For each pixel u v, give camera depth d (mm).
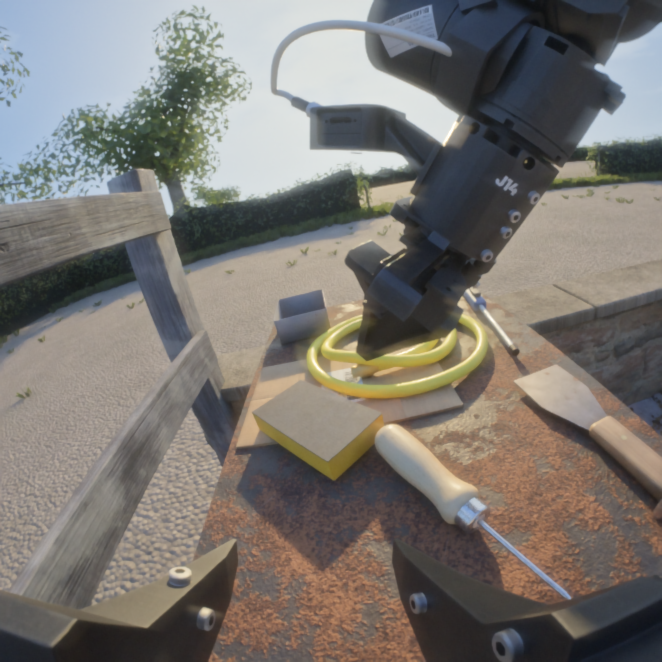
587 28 88
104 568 292
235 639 143
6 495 1172
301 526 222
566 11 75
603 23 73
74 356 3312
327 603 161
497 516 189
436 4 101
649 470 157
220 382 874
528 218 4808
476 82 107
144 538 943
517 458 229
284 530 221
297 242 7474
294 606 162
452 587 62
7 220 270
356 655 127
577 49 82
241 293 4047
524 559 142
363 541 200
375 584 168
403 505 221
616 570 122
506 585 143
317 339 495
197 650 56
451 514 183
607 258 2429
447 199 140
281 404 334
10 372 3437
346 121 158
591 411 235
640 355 899
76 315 6415
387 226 6769
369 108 144
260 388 422
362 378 393
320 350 496
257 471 287
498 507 196
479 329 412
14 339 6200
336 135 161
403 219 155
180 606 55
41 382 2733
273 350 533
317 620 151
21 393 2564
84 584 254
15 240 282
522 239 3607
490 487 213
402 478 246
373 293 113
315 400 328
